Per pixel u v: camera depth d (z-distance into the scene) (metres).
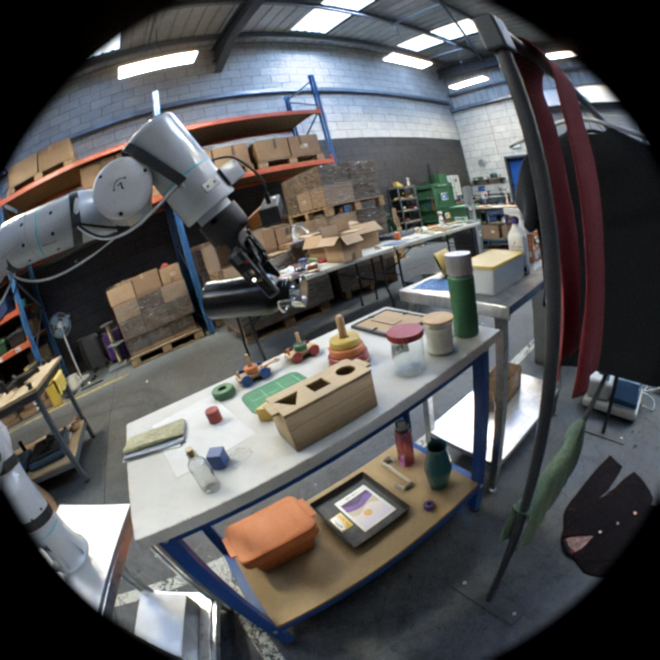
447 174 8.584
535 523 0.569
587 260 0.386
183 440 0.709
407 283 4.050
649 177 0.425
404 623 0.777
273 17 3.969
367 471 1.337
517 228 1.084
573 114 0.334
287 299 0.551
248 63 5.019
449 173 8.626
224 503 0.512
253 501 0.578
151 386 3.354
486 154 8.207
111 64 3.442
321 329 3.806
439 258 1.284
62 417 3.011
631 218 0.526
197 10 2.943
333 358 0.901
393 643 0.702
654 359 0.570
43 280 0.419
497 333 0.879
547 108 0.416
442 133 8.246
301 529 0.935
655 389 1.265
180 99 4.568
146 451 0.682
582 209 0.358
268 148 4.651
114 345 4.250
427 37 5.593
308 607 0.759
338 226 3.477
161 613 0.685
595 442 1.228
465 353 0.817
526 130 0.299
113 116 3.950
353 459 1.733
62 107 3.226
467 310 0.857
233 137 5.171
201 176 0.428
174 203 0.441
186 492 0.545
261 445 0.659
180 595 0.779
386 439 1.826
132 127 4.242
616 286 0.638
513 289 1.023
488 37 0.248
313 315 4.304
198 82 4.636
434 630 0.713
